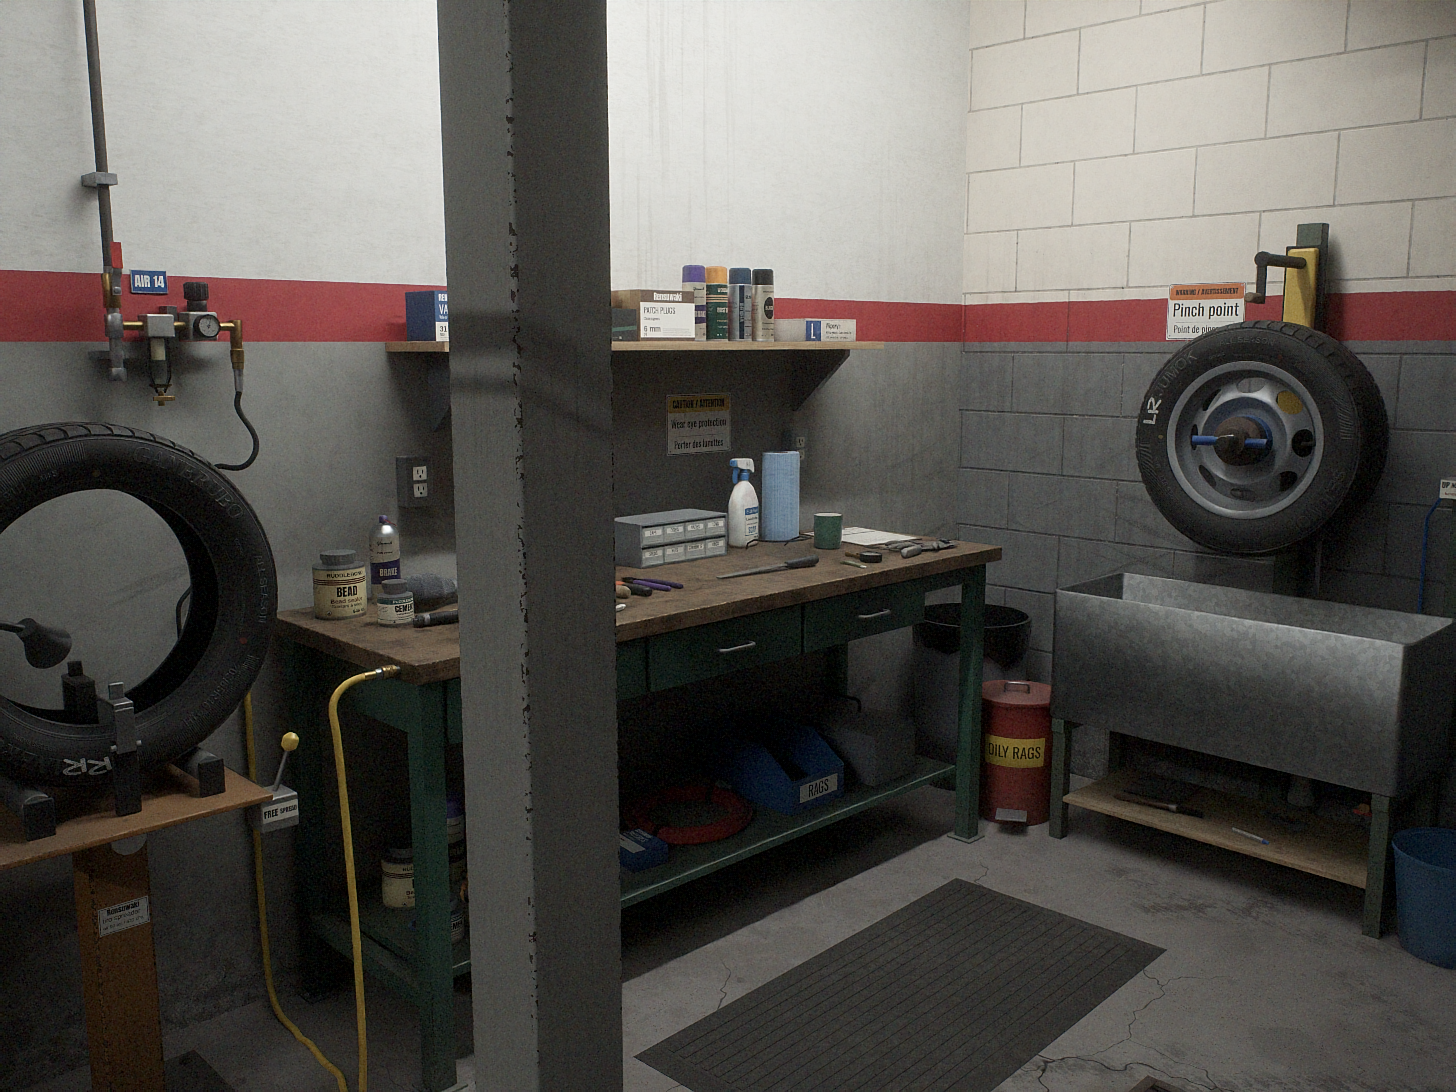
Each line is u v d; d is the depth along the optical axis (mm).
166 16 2427
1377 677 2993
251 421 2634
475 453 934
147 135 2426
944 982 2841
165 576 2544
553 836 956
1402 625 3301
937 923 3134
